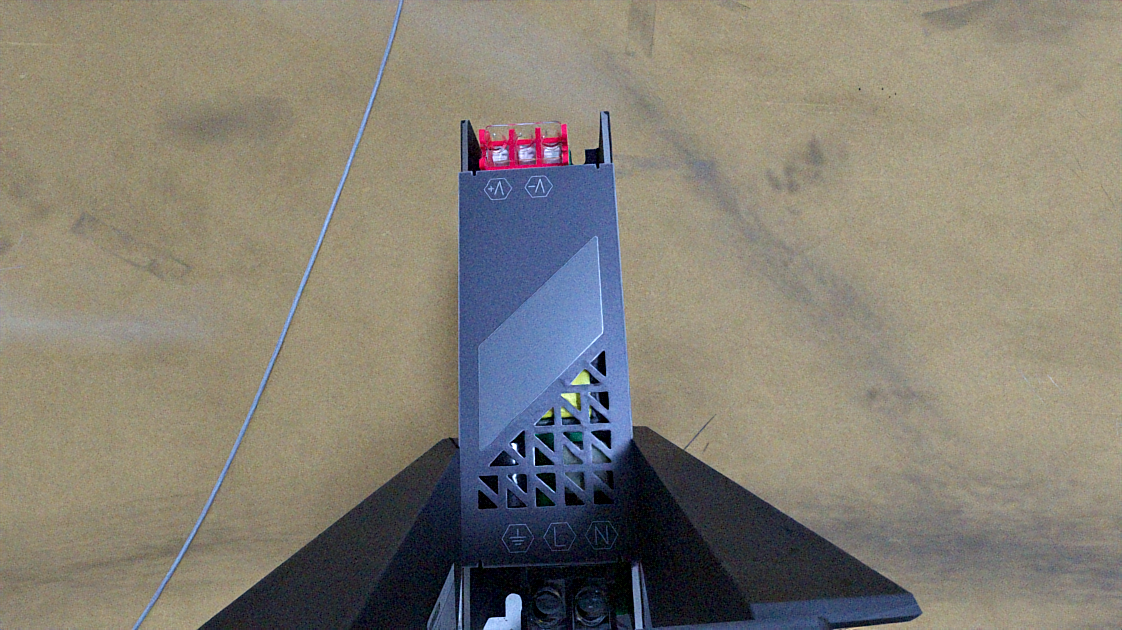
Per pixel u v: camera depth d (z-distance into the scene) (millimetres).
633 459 141
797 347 334
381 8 342
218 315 321
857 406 332
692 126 344
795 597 63
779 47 351
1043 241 347
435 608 103
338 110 335
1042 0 362
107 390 314
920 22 357
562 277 152
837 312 337
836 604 62
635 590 135
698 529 83
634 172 340
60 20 333
